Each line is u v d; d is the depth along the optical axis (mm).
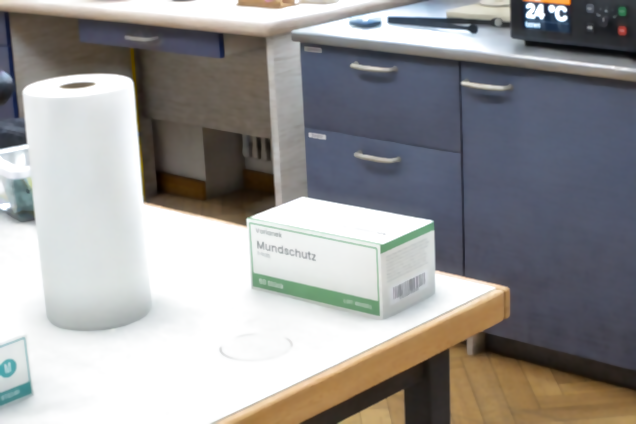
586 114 3239
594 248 3316
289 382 1406
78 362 1479
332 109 3767
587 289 3358
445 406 1668
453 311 1571
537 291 3461
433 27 3688
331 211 1658
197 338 1528
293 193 3996
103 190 1524
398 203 3694
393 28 3721
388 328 1532
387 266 1548
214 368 1448
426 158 3593
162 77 5036
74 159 1508
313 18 3910
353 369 1448
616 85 3165
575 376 3517
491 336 3685
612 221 3263
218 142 5177
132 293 1574
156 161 5322
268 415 1364
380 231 1576
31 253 1840
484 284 1651
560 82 3265
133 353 1496
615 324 3328
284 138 3933
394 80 3599
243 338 1524
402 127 3620
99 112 1501
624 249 3260
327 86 3758
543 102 3311
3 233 1930
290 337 1520
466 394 3450
